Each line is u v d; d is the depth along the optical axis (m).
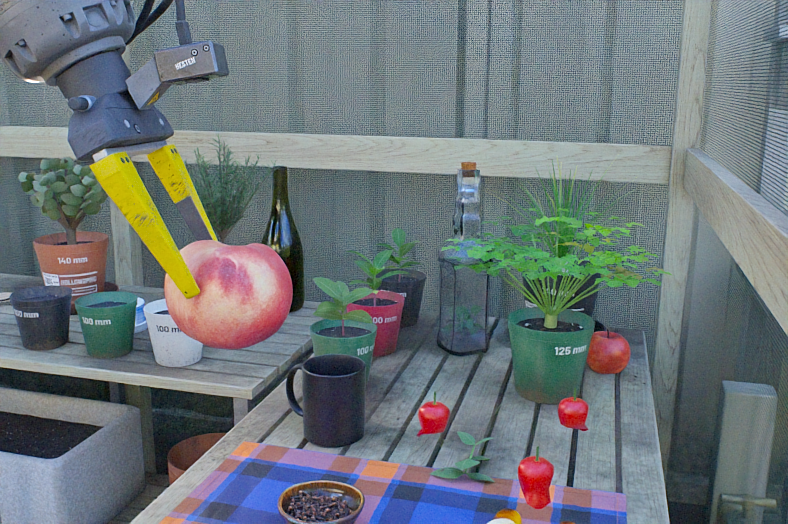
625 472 0.933
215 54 0.546
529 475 0.592
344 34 1.572
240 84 1.655
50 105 1.785
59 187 1.467
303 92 1.622
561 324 1.172
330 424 0.978
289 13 1.717
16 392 1.774
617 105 1.593
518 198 1.551
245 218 1.862
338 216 1.660
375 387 1.181
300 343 1.374
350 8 1.675
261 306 0.557
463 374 1.238
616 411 1.472
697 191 1.200
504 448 0.991
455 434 1.028
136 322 1.416
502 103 1.519
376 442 1.005
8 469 1.472
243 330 0.558
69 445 1.632
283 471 0.924
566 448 0.993
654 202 1.603
